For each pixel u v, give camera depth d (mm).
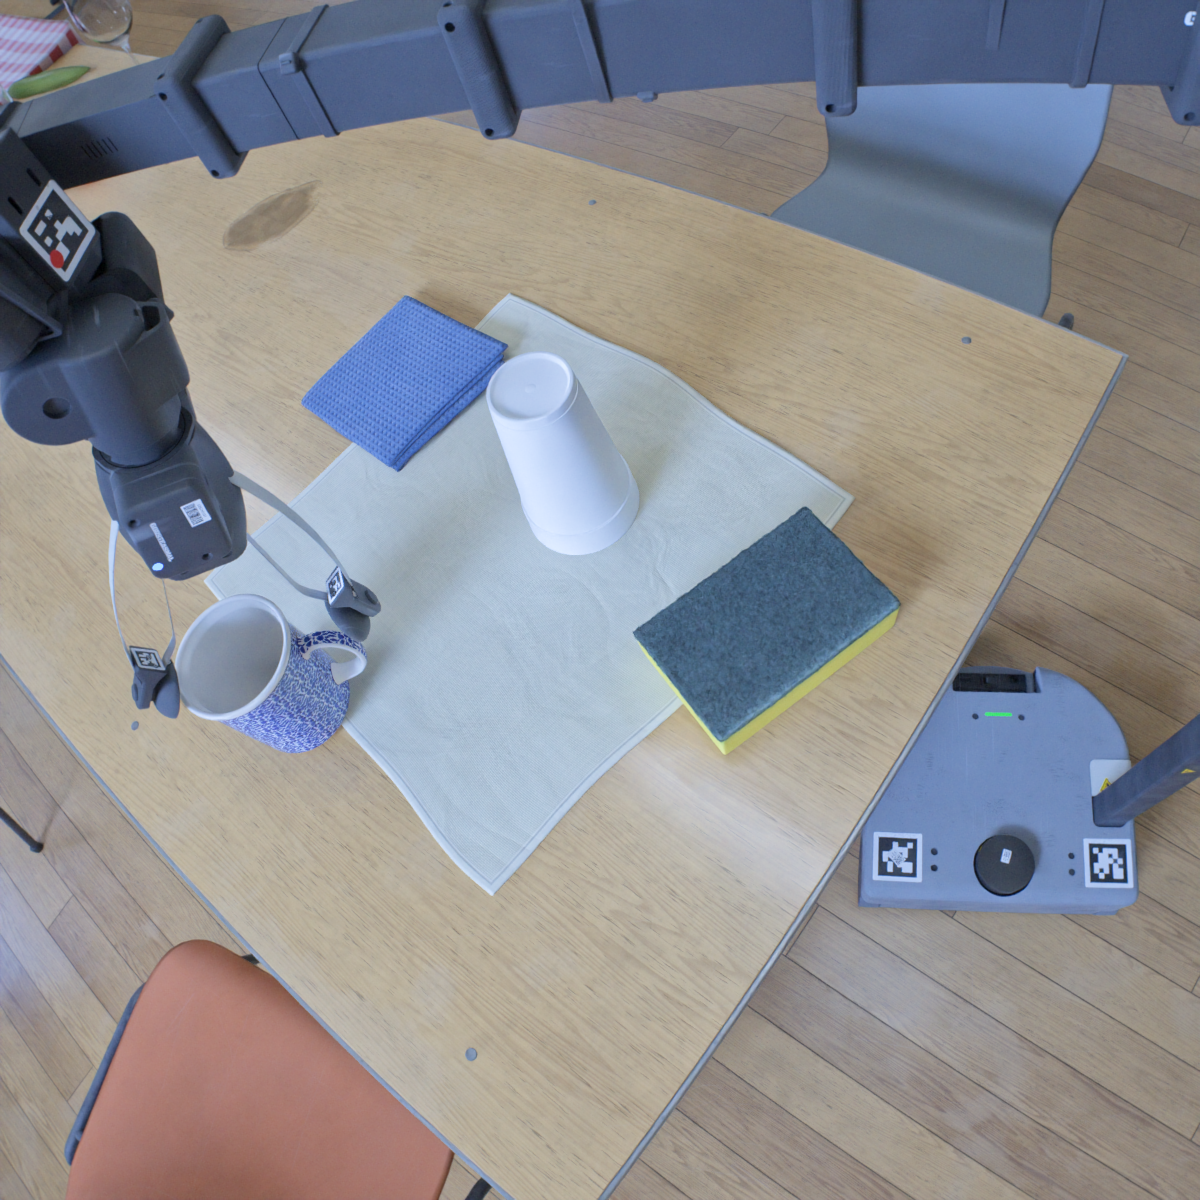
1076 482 1372
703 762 574
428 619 662
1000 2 219
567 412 543
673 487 667
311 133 297
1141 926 1075
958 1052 1063
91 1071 1279
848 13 227
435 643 652
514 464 585
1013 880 986
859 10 231
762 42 247
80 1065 1287
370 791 613
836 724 566
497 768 599
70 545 786
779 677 547
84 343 324
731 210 788
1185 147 1642
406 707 634
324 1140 770
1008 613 1305
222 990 854
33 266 305
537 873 564
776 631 561
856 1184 1019
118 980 1341
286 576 517
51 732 1588
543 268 804
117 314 334
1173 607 1250
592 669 617
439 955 553
